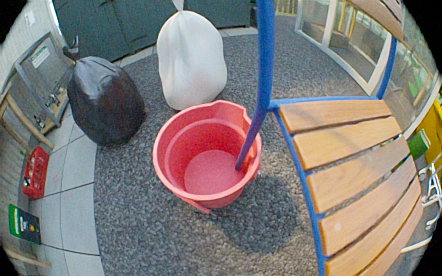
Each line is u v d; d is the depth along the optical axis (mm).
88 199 624
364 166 156
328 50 1112
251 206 577
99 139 624
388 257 65
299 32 1418
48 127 919
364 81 834
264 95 225
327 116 206
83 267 413
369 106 213
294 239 484
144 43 1344
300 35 1434
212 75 668
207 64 629
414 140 284
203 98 757
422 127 432
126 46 1283
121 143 787
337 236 120
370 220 115
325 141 185
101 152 771
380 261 71
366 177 147
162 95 948
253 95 876
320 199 148
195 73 614
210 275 447
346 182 151
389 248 74
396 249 63
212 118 555
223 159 684
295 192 582
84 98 470
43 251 375
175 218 575
